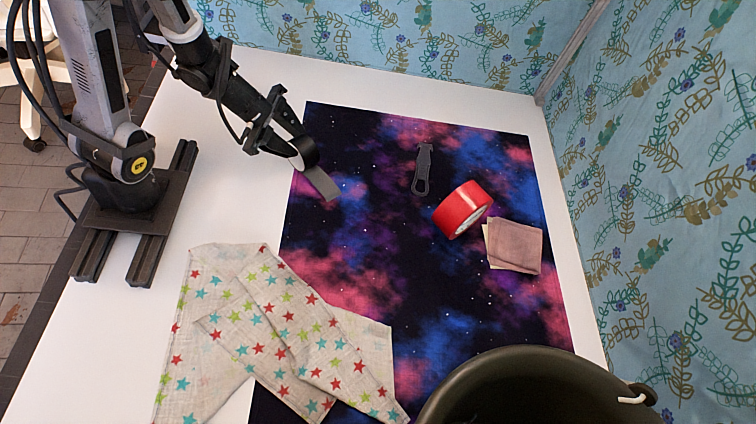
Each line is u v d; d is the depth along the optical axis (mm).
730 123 559
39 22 463
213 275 686
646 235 675
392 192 839
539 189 912
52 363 582
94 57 469
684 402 573
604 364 723
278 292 674
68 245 675
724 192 554
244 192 781
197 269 686
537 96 1061
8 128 1627
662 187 656
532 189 909
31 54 562
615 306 722
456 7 891
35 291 1332
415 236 792
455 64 1013
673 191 634
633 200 713
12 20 465
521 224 843
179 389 590
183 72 652
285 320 654
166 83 890
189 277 677
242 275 688
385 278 736
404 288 732
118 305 637
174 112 852
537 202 891
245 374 612
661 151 667
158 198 693
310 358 639
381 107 965
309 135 880
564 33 932
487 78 1044
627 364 680
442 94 1026
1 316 1279
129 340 614
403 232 793
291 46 990
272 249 728
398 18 918
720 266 547
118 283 654
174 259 690
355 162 862
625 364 684
